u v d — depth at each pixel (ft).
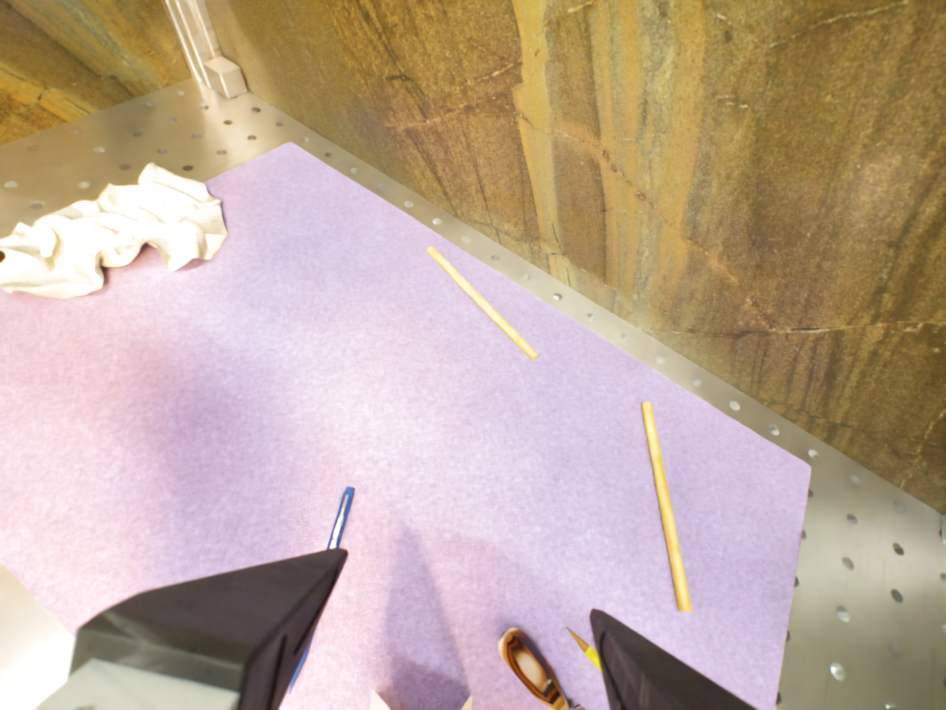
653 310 1.573
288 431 1.226
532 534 1.190
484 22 1.207
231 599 0.244
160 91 1.956
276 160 1.826
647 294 1.538
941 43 0.771
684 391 1.543
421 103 1.528
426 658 1.001
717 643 1.123
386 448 1.248
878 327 1.166
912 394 1.239
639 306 1.598
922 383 1.202
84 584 0.966
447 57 1.346
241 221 1.612
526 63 1.219
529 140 1.383
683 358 1.640
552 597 1.114
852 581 1.286
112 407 1.179
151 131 1.806
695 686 0.278
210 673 0.192
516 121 1.362
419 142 1.663
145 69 1.872
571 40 1.112
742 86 0.976
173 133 1.822
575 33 1.096
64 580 0.964
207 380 1.265
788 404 1.517
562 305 1.679
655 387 1.530
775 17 0.869
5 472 1.055
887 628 1.230
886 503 1.451
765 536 1.303
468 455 1.278
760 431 1.520
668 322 1.571
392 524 1.142
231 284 1.456
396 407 1.321
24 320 1.267
